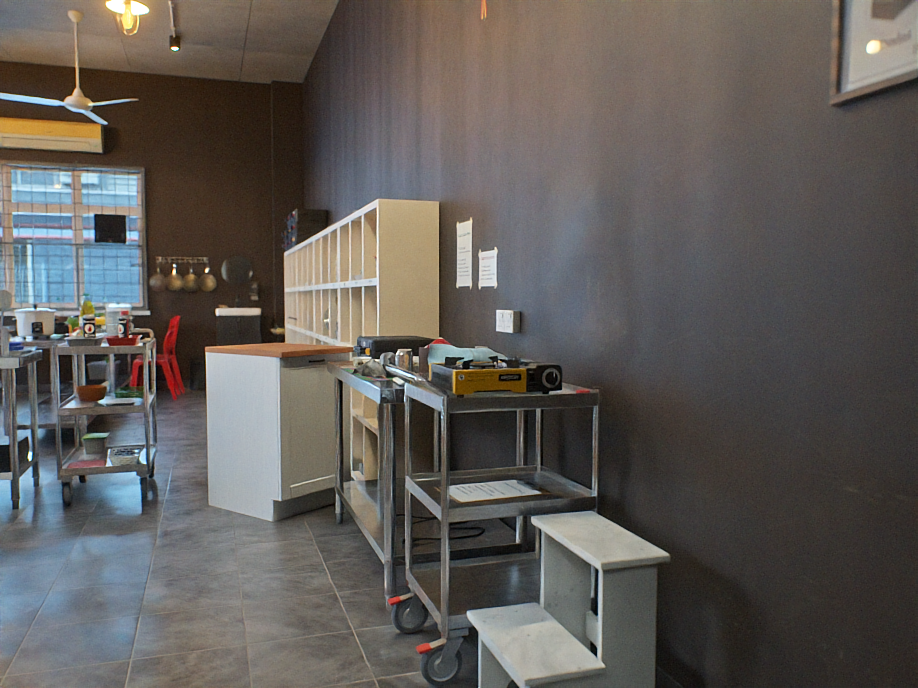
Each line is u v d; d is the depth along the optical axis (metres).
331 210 7.436
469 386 2.220
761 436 1.699
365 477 4.376
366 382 2.839
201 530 3.656
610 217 2.315
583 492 2.380
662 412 2.069
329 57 7.379
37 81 8.669
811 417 1.557
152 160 9.092
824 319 1.519
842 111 1.467
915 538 1.332
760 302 1.694
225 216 9.386
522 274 2.968
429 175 4.171
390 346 3.463
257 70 8.893
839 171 1.476
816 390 1.543
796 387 1.595
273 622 2.622
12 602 2.789
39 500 4.189
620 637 1.834
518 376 2.266
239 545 3.436
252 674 2.260
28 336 5.664
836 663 1.506
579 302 2.518
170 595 2.858
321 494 4.065
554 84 2.666
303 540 3.509
